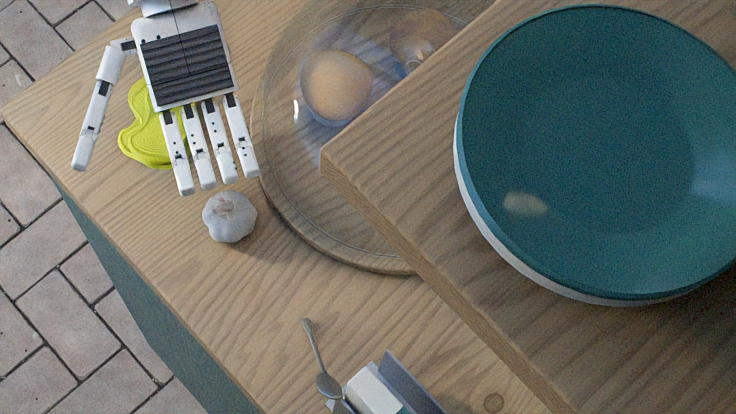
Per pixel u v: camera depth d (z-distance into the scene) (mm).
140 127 974
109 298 1876
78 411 1805
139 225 949
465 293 436
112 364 1836
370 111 463
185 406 1814
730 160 431
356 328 923
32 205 1930
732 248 412
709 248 413
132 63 1005
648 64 446
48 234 1912
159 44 876
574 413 423
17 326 1852
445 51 475
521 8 484
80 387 1820
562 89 444
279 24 1025
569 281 400
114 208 954
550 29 444
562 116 439
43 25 2058
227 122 987
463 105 424
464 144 419
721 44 481
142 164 970
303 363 911
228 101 902
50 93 991
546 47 443
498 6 484
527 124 436
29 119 981
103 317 1864
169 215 954
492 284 438
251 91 999
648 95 446
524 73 439
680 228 421
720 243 414
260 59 1011
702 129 438
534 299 436
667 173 433
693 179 432
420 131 461
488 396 907
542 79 442
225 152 890
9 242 1906
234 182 877
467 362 916
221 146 900
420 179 453
